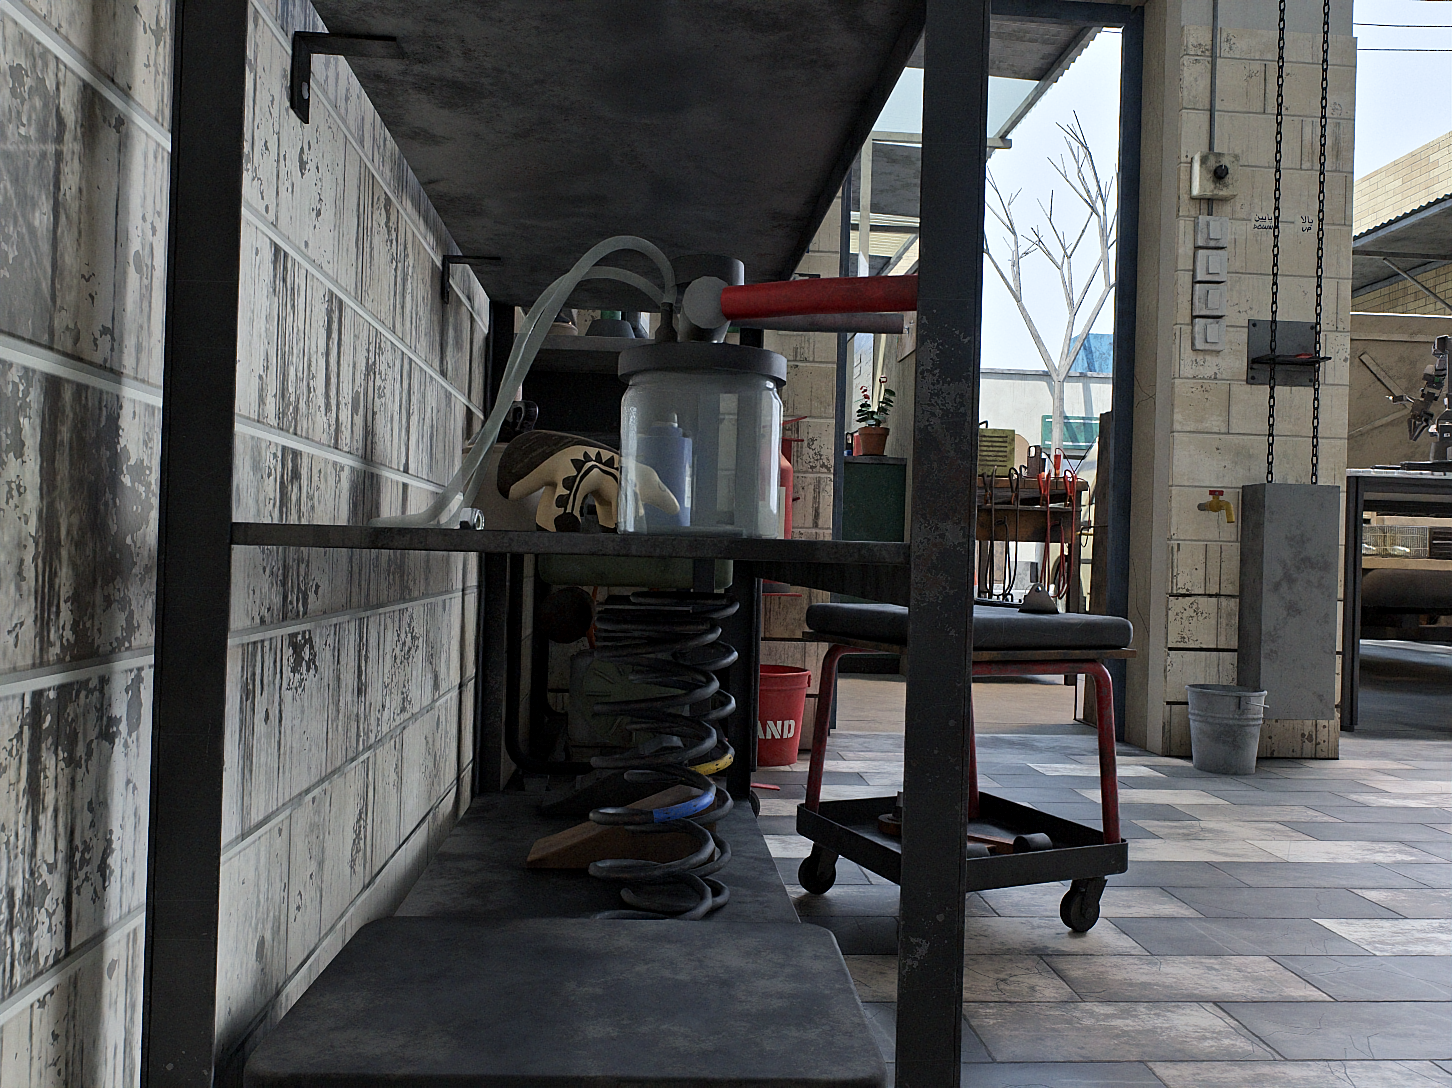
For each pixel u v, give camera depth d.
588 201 1.174
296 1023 0.682
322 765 0.936
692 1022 0.700
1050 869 1.401
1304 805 2.313
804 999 0.742
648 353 0.693
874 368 5.520
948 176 0.579
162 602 0.548
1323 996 1.267
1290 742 2.888
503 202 1.186
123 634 0.568
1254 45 2.888
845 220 3.125
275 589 0.802
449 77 0.876
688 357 0.682
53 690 0.502
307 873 0.902
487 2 0.754
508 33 0.798
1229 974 1.327
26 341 0.472
